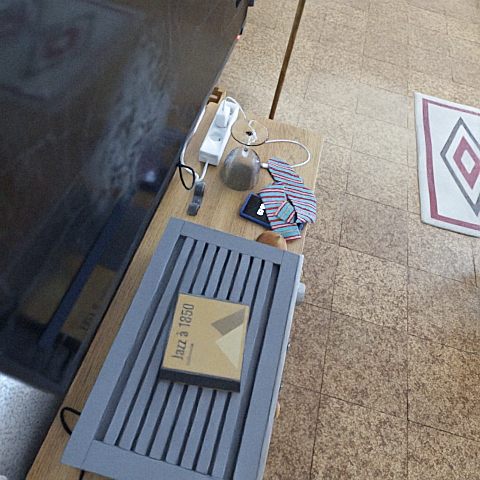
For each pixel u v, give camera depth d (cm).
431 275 148.0
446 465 111.9
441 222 163.1
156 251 64.3
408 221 161.4
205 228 68.2
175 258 65.8
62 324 29.0
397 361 127.0
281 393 116.0
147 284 60.8
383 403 118.9
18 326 22.9
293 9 245.7
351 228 154.7
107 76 24.6
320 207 158.3
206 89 54.7
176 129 45.1
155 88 33.9
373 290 140.5
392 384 122.6
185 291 61.1
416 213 164.5
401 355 128.4
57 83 19.6
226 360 55.4
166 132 41.4
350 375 122.1
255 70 203.7
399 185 172.4
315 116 190.1
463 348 133.1
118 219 34.3
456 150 191.2
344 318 132.6
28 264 21.9
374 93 208.5
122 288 72.6
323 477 105.6
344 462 108.4
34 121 18.6
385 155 182.0
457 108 211.4
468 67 238.6
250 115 105.2
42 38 17.4
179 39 36.4
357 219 157.8
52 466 56.2
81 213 26.7
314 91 201.2
